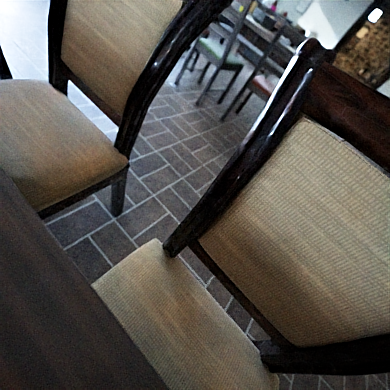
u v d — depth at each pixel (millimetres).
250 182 332
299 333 356
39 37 1596
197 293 457
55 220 859
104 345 125
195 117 1916
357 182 260
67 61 581
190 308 428
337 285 303
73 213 909
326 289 313
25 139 495
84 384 112
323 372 347
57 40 564
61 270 138
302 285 329
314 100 267
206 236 403
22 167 450
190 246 450
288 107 276
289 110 275
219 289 994
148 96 494
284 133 296
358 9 4205
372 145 258
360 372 308
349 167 261
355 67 7967
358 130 258
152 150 1383
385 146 251
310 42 261
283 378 878
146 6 429
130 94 496
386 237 259
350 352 312
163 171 1309
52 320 121
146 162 1291
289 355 387
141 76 470
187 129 1731
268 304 372
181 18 403
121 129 568
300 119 281
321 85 261
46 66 1426
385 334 295
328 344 341
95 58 528
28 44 1485
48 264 137
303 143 280
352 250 281
